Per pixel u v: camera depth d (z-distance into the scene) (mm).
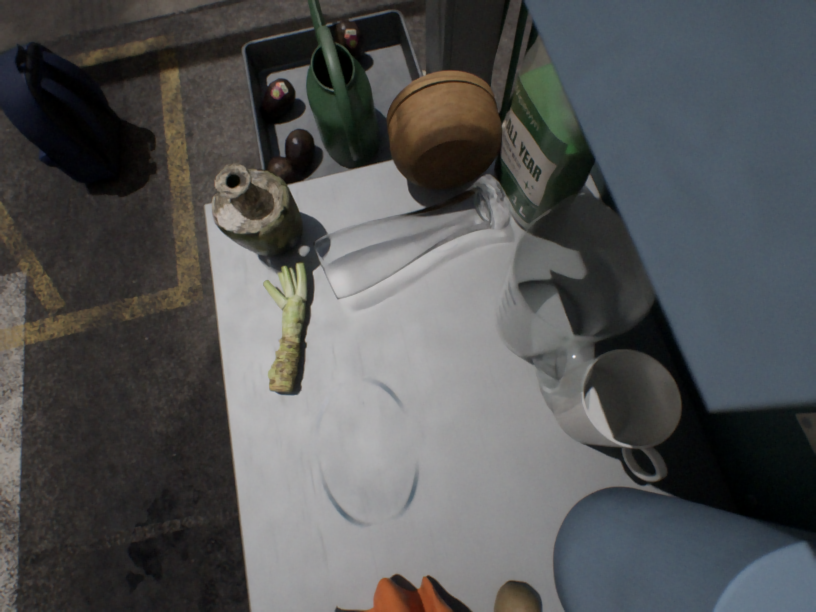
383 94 1183
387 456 448
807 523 342
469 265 508
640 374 410
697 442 440
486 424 454
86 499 1324
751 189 124
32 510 1321
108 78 1824
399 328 488
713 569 220
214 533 1279
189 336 1468
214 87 1786
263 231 438
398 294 501
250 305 504
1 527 1310
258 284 512
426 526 427
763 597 201
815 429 312
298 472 447
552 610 402
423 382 469
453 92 429
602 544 328
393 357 479
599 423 445
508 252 511
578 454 441
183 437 1368
